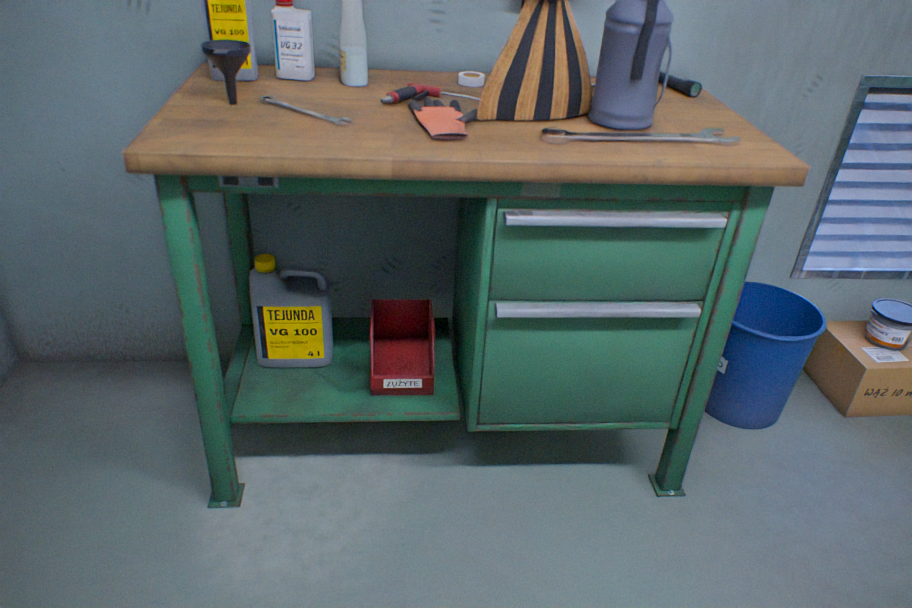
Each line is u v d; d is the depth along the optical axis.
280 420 1.630
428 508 1.704
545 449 1.898
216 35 1.497
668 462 1.735
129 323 2.053
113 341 2.081
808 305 1.983
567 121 1.445
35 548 1.555
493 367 1.535
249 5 1.488
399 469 1.807
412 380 1.679
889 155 1.990
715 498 1.784
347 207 1.915
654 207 1.360
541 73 1.379
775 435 1.999
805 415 2.081
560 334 1.503
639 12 1.304
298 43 1.542
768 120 1.882
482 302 1.443
